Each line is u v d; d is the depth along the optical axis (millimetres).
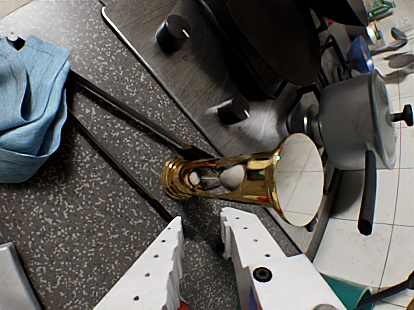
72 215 169
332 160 338
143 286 58
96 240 179
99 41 191
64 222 165
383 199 365
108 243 185
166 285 59
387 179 386
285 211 95
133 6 207
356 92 278
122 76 203
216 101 263
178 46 221
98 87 173
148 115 217
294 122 362
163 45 219
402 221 306
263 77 322
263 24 263
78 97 179
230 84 279
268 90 300
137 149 208
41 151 152
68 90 173
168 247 78
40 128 134
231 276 265
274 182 92
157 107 224
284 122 344
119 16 197
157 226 214
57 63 150
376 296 179
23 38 149
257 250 70
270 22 274
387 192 367
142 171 210
